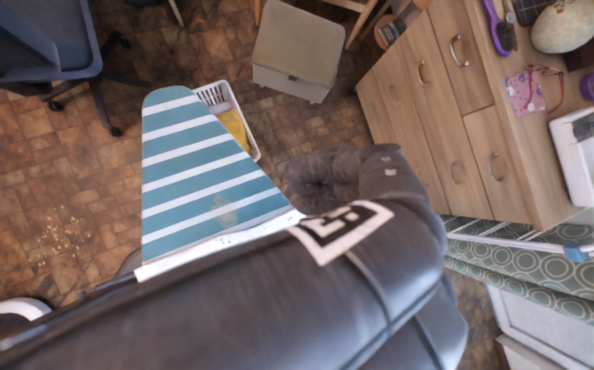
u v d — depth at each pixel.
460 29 0.747
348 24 1.511
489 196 0.861
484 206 0.895
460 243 1.133
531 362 1.474
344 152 0.081
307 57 1.065
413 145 1.143
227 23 1.358
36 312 1.087
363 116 1.523
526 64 0.715
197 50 1.323
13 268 1.139
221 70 1.348
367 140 1.527
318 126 1.461
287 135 1.420
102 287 0.784
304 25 1.064
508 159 0.752
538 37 0.677
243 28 1.376
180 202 0.466
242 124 1.258
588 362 1.257
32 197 1.158
